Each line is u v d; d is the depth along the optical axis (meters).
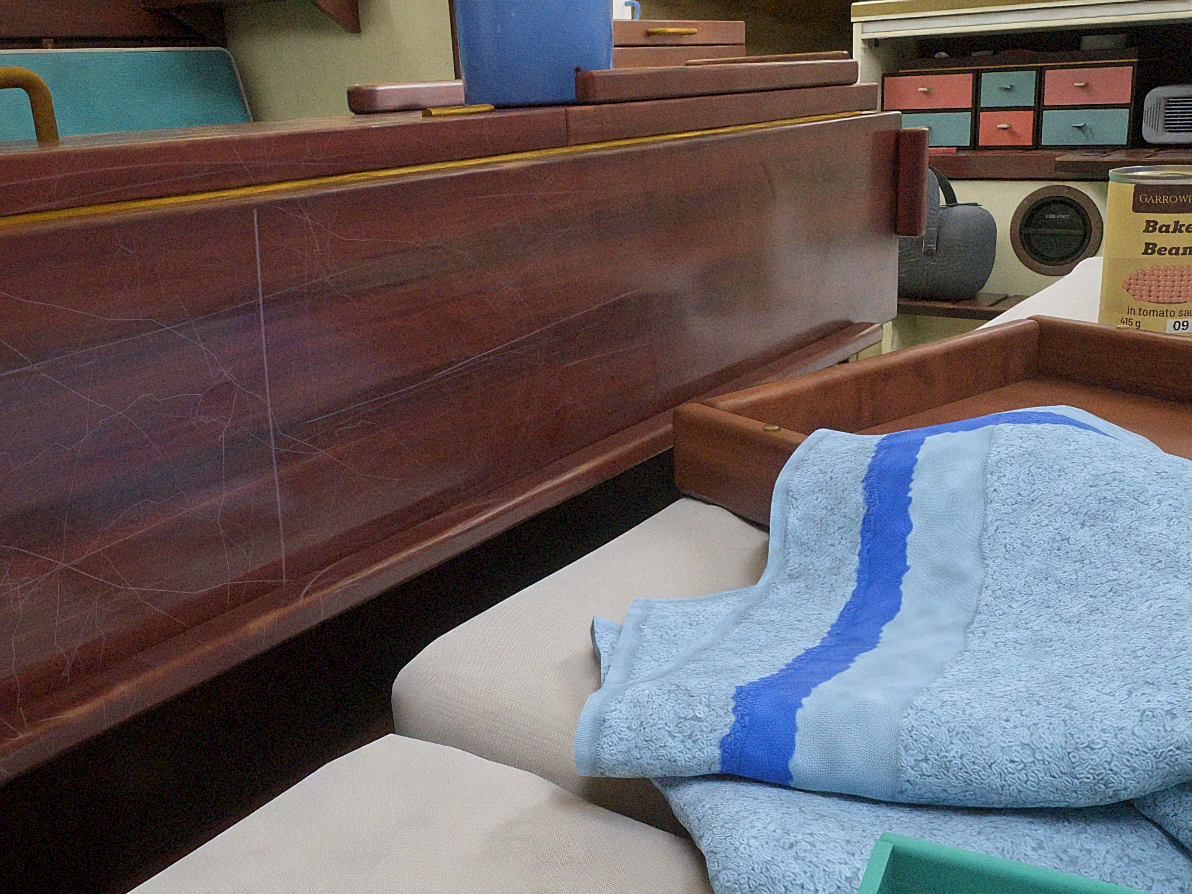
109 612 0.348
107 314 0.334
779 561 0.398
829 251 0.716
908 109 2.537
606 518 0.630
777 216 0.655
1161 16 2.077
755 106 0.655
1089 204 2.233
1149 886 0.249
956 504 0.359
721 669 0.319
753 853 0.252
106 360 0.335
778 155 0.646
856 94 0.759
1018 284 2.361
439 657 0.394
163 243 0.345
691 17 3.412
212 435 0.369
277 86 1.747
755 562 0.466
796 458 0.435
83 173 0.341
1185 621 0.273
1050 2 2.173
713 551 0.476
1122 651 0.272
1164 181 0.719
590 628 0.388
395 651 0.510
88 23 1.650
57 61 1.537
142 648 0.359
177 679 0.347
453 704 0.377
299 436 0.397
